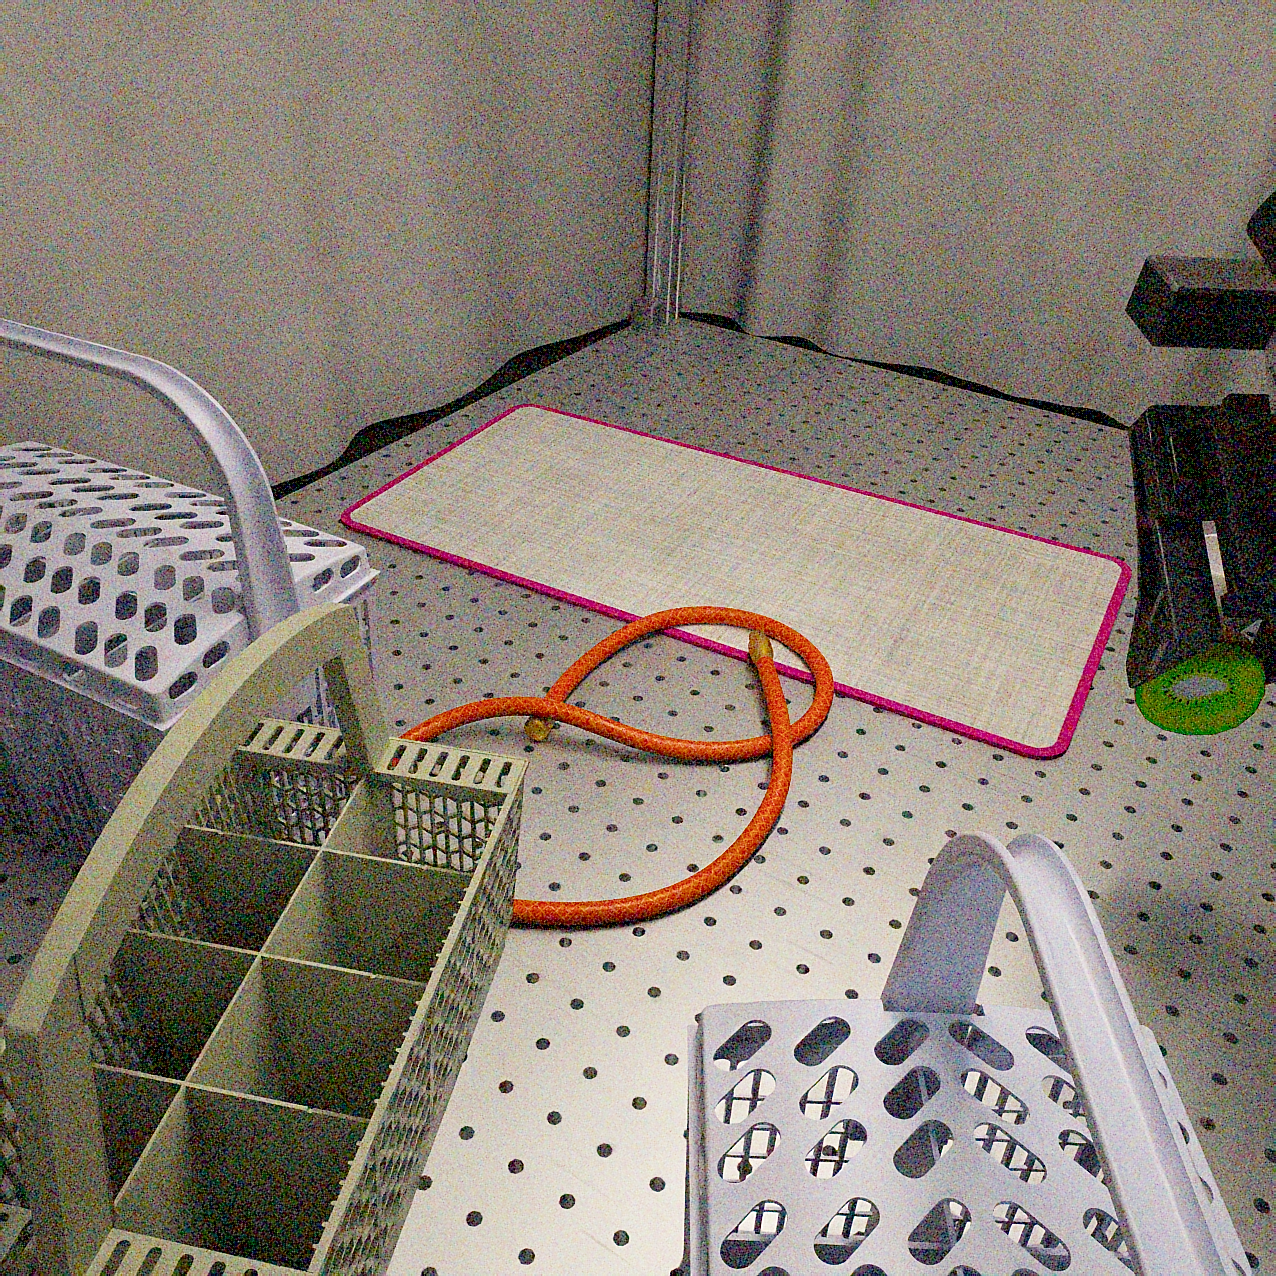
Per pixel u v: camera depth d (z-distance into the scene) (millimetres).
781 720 655
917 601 799
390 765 510
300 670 397
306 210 850
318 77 835
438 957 409
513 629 759
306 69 820
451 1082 473
